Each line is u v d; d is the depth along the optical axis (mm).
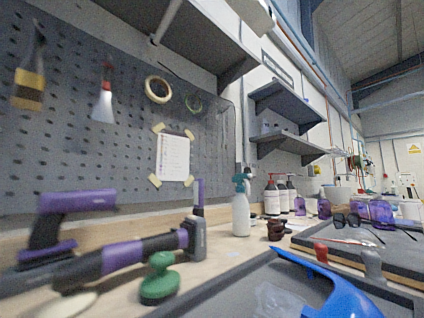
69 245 368
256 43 1293
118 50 583
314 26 3004
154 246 352
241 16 462
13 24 432
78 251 444
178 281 298
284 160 1375
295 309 236
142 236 549
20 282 313
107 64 512
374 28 3571
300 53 1877
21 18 442
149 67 652
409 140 4281
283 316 224
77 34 513
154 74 663
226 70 886
